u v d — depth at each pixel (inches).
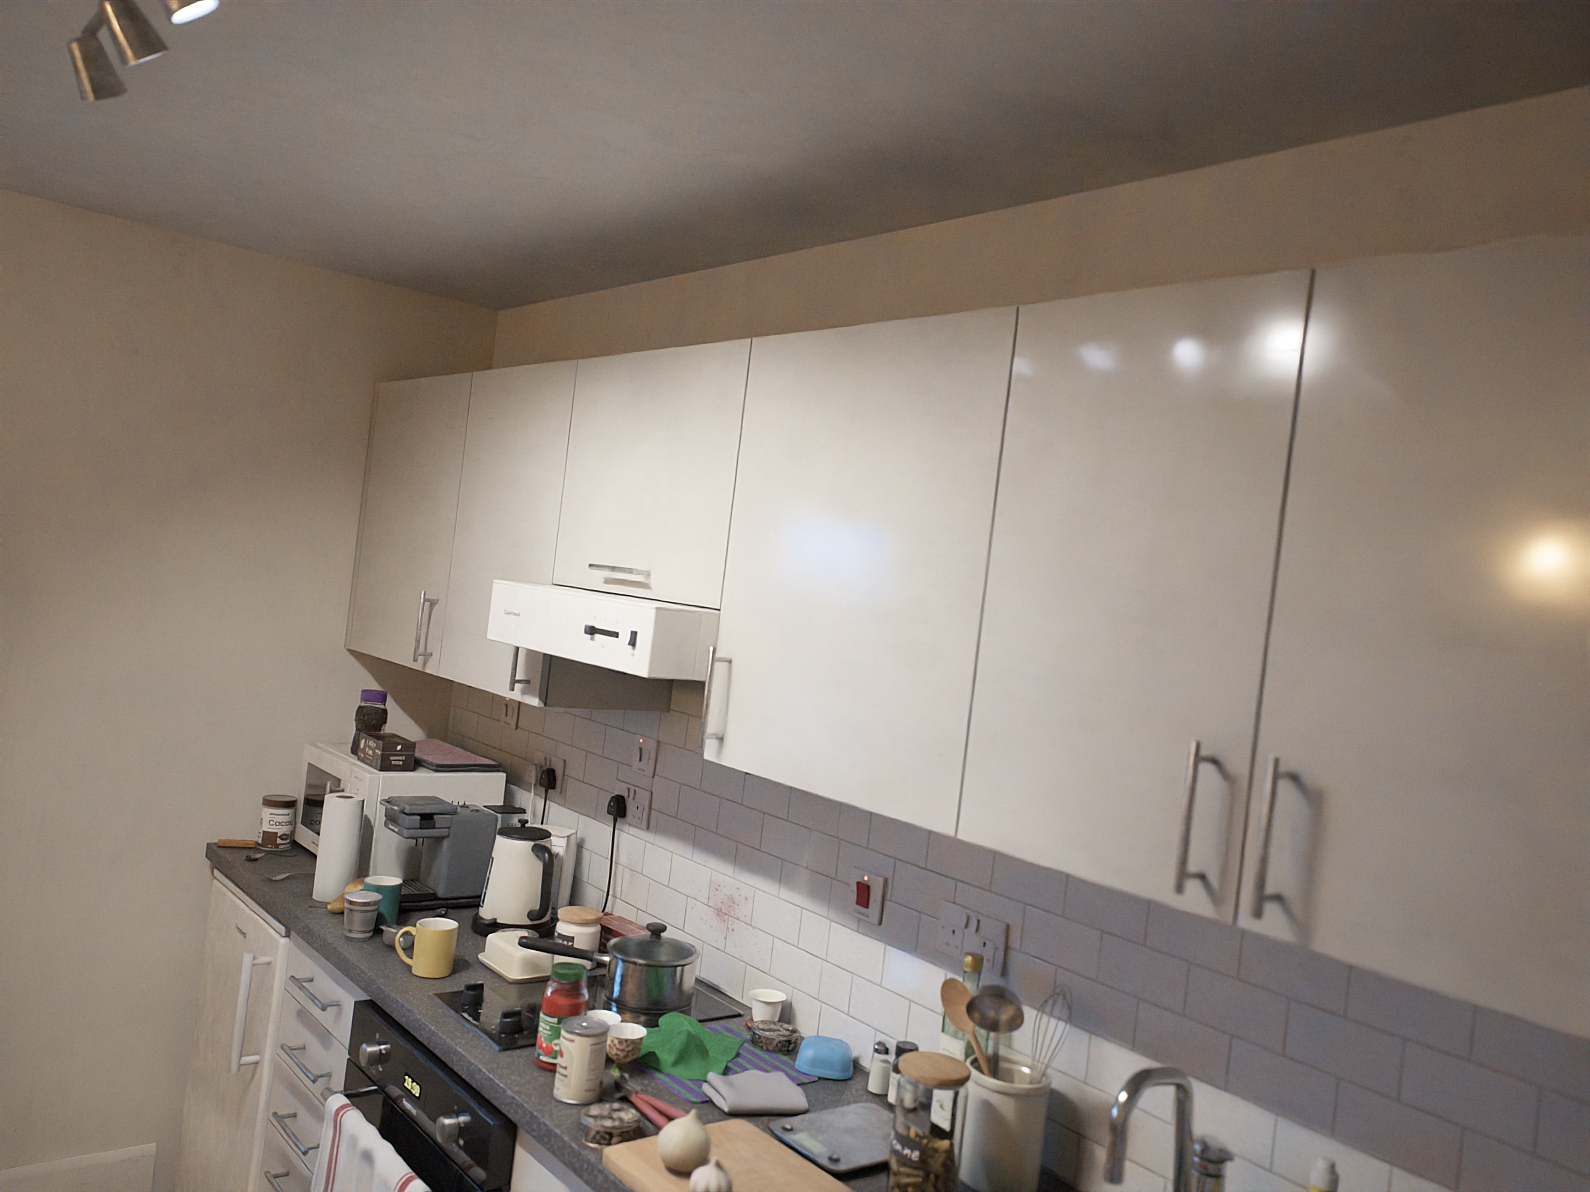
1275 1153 67.65
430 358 144.26
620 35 67.32
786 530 82.86
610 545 99.54
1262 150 72.98
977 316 71.42
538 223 107.32
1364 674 52.86
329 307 137.22
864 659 76.07
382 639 132.64
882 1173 75.57
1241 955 69.99
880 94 71.03
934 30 62.37
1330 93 64.59
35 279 121.07
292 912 113.03
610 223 104.56
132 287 125.91
